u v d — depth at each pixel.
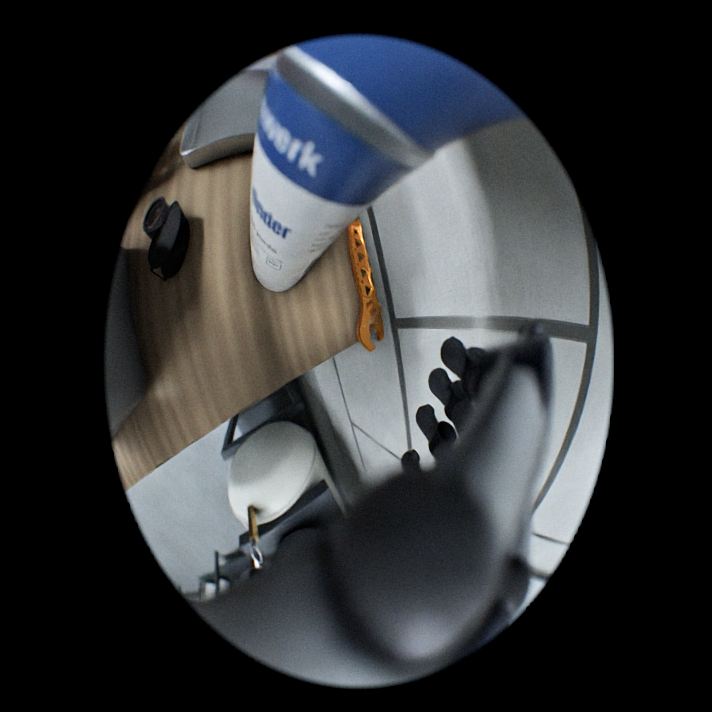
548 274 0.053
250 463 0.311
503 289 0.090
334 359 0.407
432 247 0.130
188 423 0.091
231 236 0.103
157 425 0.066
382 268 0.190
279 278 0.104
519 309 0.082
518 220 0.059
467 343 0.133
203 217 0.080
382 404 0.291
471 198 0.082
